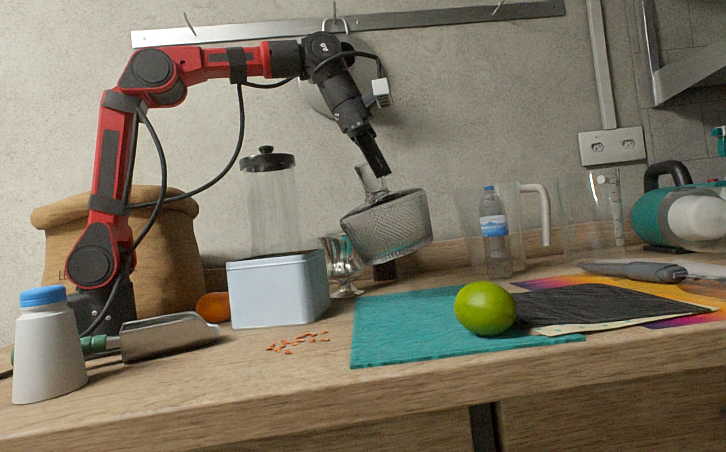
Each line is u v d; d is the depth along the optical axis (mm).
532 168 1083
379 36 1063
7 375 519
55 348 427
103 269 563
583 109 1100
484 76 1081
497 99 1082
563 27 1105
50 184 984
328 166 1039
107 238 567
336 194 1038
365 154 650
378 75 663
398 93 1061
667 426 427
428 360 399
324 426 367
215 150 1018
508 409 414
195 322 534
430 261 1021
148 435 355
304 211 1030
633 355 393
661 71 1079
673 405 428
